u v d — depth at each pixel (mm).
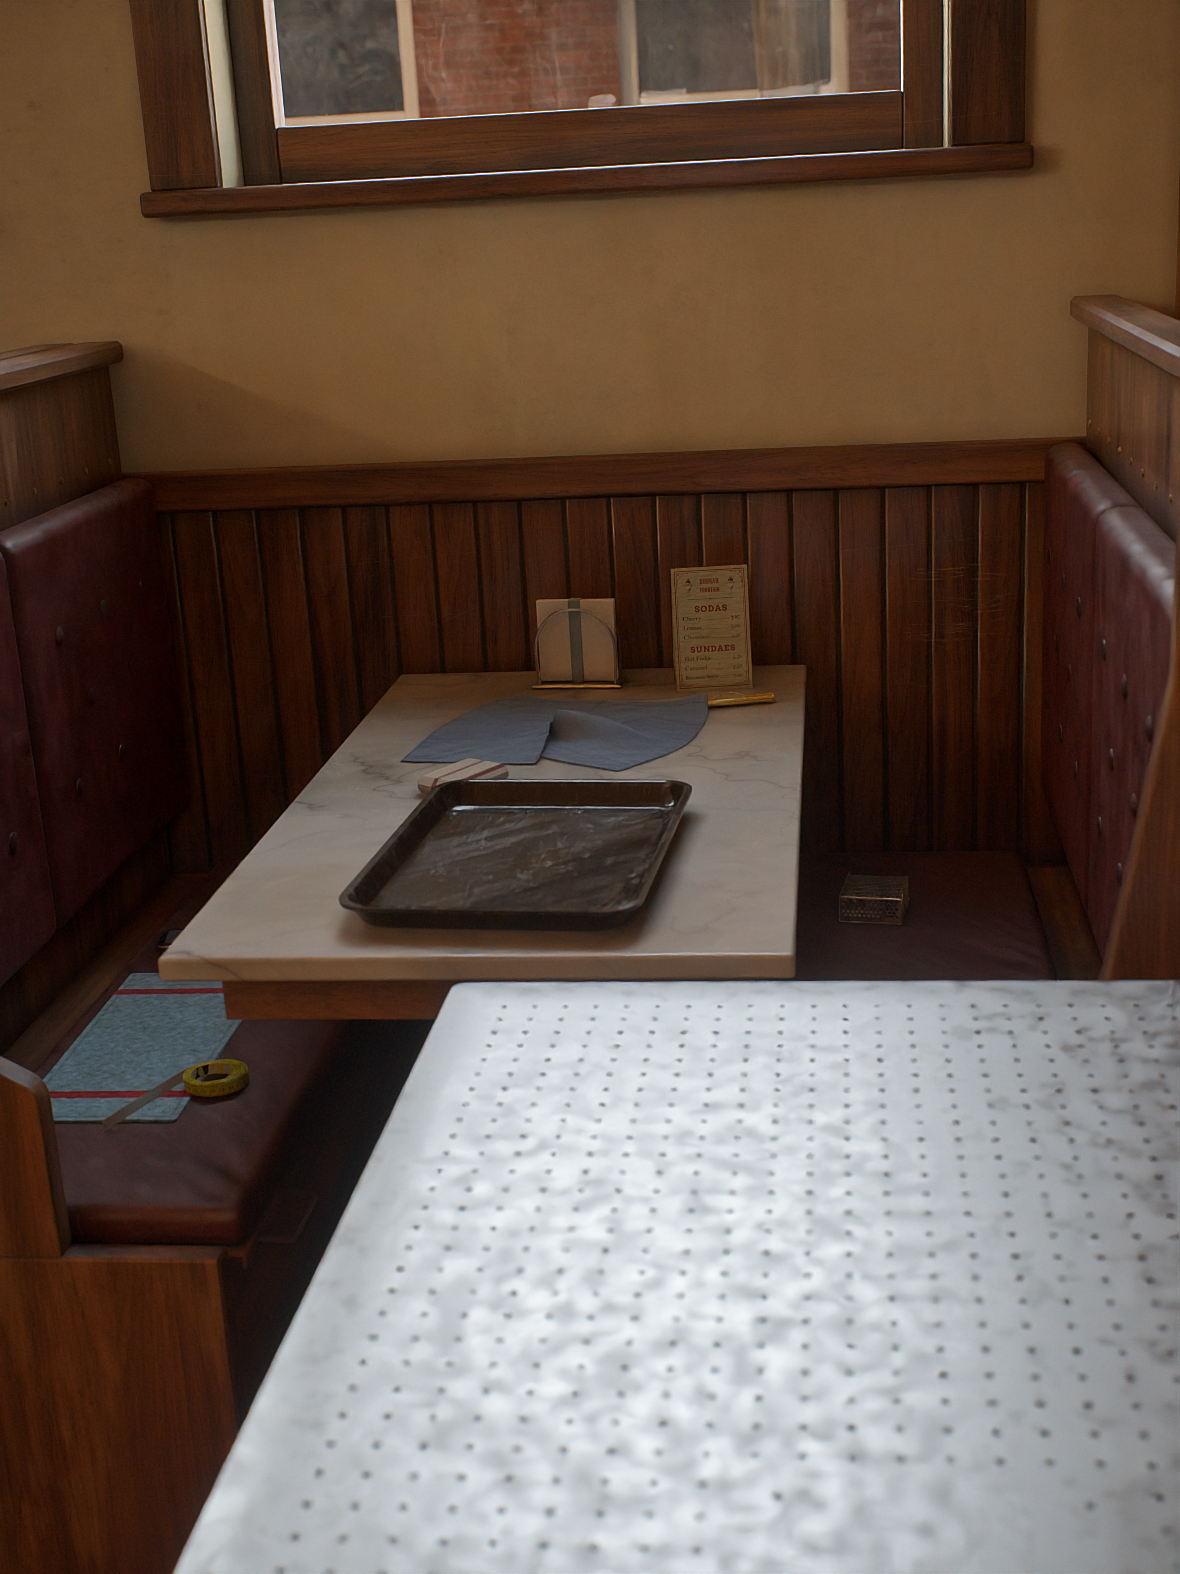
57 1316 1948
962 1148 1315
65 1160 2051
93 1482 2003
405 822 2103
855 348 2701
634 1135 1358
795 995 1576
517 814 2198
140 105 2712
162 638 2829
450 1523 971
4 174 2761
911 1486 960
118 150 2733
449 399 2785
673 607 2688
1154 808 1669
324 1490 1001
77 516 2531
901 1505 947
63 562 2471
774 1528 936
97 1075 2241
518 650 2879
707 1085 1427
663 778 2311
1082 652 2278
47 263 2792
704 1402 1057
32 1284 1940
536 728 2547
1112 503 2167
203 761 2987
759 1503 954
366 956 1818
